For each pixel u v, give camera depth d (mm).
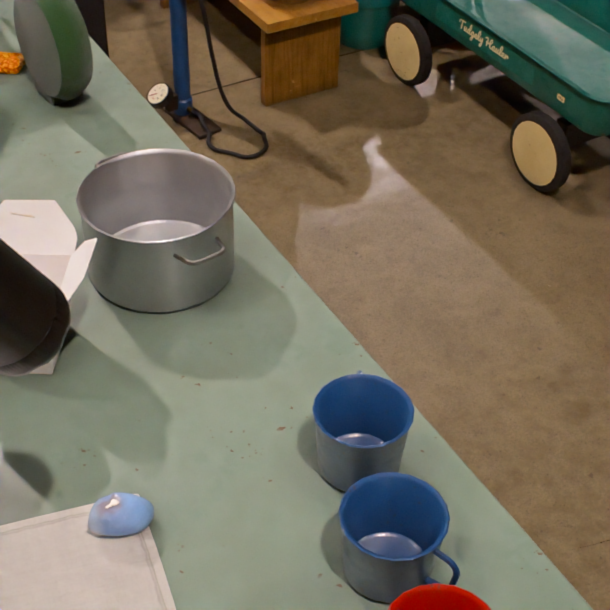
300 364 1091
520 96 2959
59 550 913
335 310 2277
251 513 950
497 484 1935
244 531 935
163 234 1238
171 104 2782
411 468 993
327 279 2351
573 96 2420
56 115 1434
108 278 1125
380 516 918
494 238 2475
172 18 2633
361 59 3089
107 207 1201
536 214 2549
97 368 1080
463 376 2139
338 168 2670
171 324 1131
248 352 1103
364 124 2826
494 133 2811
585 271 2394
